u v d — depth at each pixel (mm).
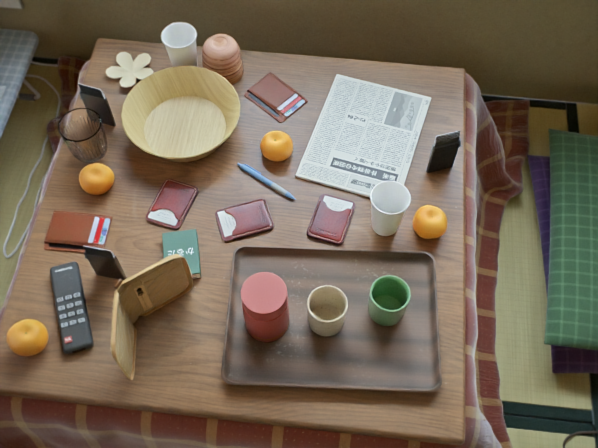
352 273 1286
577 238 1627
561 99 1984
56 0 1863
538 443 1530
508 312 1678
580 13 1714
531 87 1955
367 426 1157
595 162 1730
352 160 1404
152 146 1422
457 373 1201
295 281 1278
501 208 1785
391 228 1300
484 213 1772
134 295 1176
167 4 1834
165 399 1178
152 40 1955
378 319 1204
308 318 1191
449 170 1402
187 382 1192
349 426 1157
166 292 1227
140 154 1419
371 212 1354
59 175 1394
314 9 1794
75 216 1338
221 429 1185
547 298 1584
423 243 1322
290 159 1414
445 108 1478
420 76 1520
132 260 1303
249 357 1208
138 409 1183
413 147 1420
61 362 1208
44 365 1206
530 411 1564
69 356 1213
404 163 1401
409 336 1227
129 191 1376
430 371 1197
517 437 1536
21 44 1813
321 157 1408
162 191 1367
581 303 1552
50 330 1236
